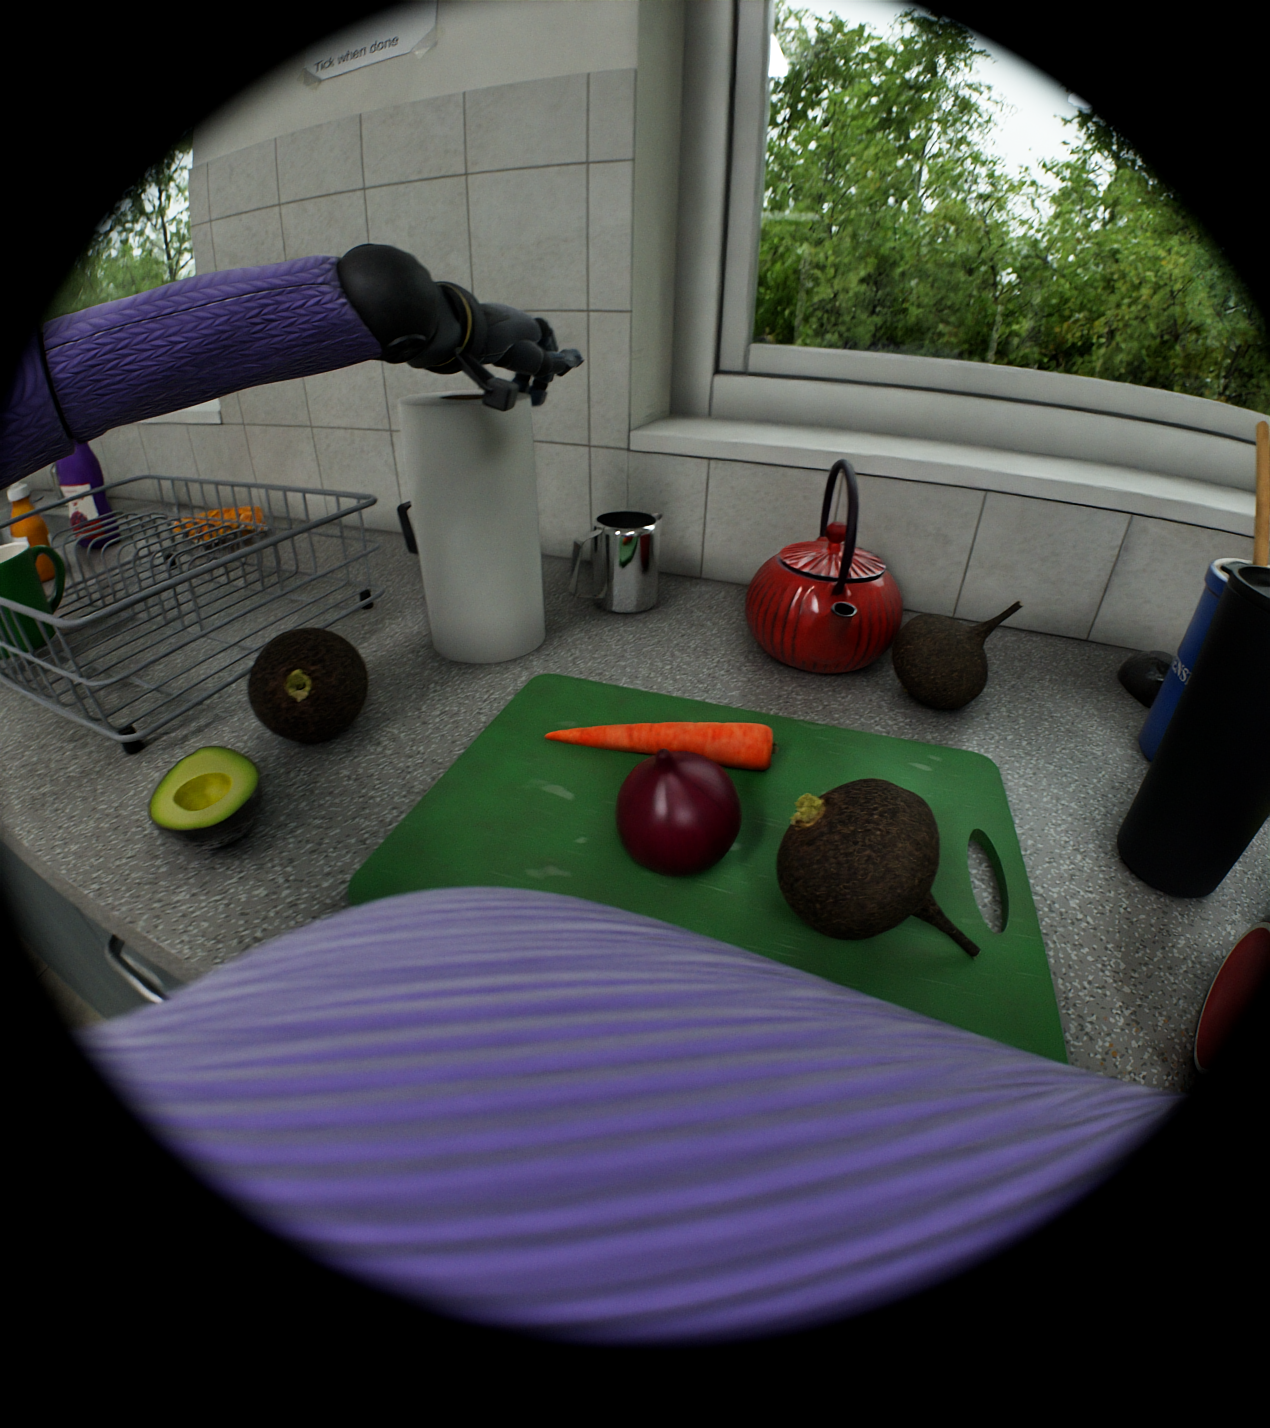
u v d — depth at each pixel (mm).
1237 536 543
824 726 476
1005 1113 56
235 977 70
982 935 310
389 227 680
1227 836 302
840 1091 58
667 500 732
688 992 71
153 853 348
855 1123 54
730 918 320
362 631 616
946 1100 58
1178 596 590
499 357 469
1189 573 576
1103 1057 255
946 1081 61
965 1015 270
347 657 445
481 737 451
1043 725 502
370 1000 64
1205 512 542
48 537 710
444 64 578
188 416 918
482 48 560
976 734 489
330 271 327
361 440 835
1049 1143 52
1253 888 337
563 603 689
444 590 533
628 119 554
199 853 352
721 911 324
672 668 569
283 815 386
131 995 614
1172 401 647
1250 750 279
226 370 303
